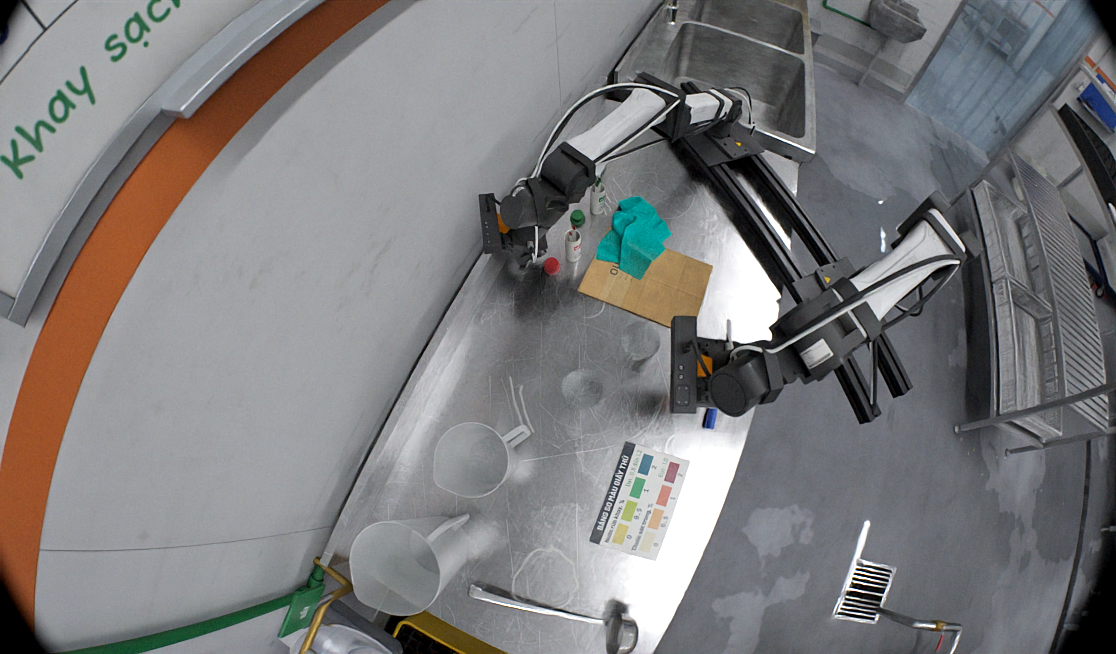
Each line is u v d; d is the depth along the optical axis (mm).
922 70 1981
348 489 660
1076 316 803
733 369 373
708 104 713
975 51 3214
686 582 562
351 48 332
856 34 2116
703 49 1352
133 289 211
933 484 1256
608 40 1051
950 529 1138
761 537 1299
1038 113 938
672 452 662
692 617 1191
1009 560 950
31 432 119
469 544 614
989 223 1509
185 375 284
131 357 220
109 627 159
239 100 246
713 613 1188
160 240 225
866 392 631
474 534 622
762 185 886
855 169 2044
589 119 985
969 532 1101
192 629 273
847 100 2354
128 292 206
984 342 1501
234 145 263
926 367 1499
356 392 601
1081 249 1472
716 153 883
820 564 1210
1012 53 3001
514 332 775
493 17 525
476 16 488
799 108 1098
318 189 386
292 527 511
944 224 290
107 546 185
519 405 715
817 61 2538
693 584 1251
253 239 326
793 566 1227
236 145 266
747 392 355
